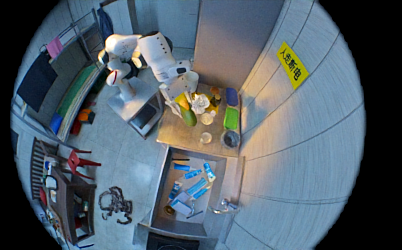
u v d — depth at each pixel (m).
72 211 0.526
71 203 0.570
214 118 0.835
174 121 0.809
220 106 0.881
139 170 1.386
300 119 0.253
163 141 0.748
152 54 0.293
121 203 1.076
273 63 0.433
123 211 1.066
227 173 0.652
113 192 1.149
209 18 0.459
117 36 0.369
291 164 0.254
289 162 0.267
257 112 0.594
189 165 0.889
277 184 0.287
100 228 0.845
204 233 0.510
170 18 1.786
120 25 1.143
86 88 1.418
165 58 0.318
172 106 0.466
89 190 1.009
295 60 0.256
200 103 0.852
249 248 0.201
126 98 1.051
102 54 0.443
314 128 0.182
